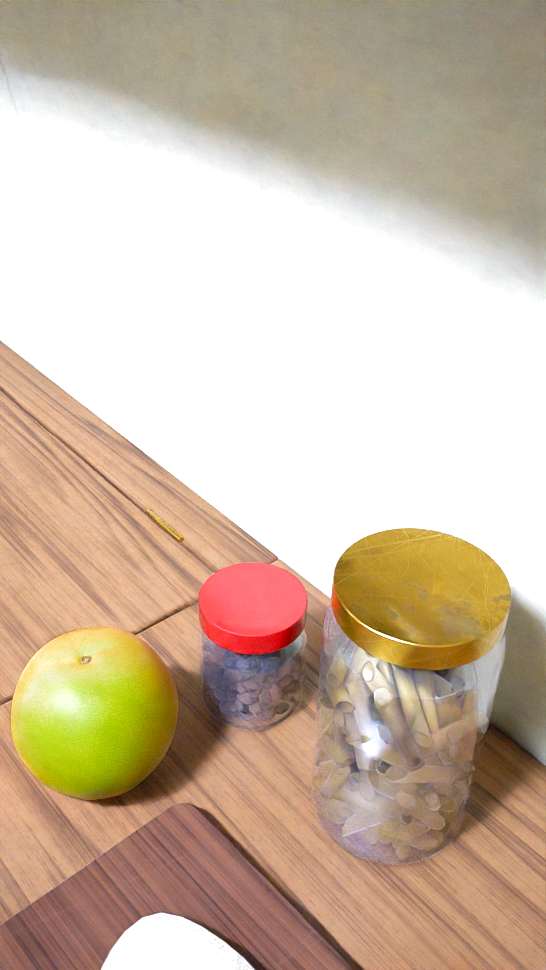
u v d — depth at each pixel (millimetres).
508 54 432
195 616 697
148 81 661
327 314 603
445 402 549
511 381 505
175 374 784
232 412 736
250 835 547
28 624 686
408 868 531
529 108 434
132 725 519
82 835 544
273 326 653
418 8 461
